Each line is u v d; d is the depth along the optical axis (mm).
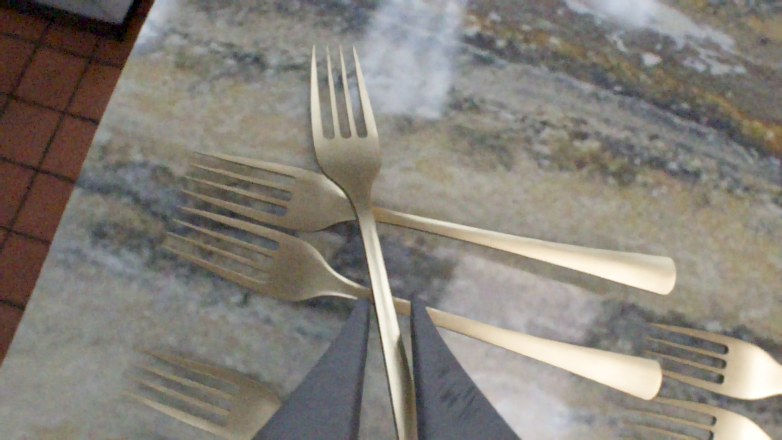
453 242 189
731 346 184
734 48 218
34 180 1009
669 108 208
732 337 185
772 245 197
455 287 185
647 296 189
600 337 184
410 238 188
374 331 180
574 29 213
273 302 179
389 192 191
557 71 207
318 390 88
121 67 1079
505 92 203
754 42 219
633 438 172
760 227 199
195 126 192
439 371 98
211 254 182
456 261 187
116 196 184
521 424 175
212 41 200
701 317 188
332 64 201
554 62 208
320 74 200
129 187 185
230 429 166
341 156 170
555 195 195
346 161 169
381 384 176
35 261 972
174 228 183
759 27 222
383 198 190
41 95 1052
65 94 1056
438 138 197
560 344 161
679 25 218
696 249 195
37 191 1004
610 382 156
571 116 203
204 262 177
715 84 213
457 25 209
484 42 208
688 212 198
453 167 195
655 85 210
